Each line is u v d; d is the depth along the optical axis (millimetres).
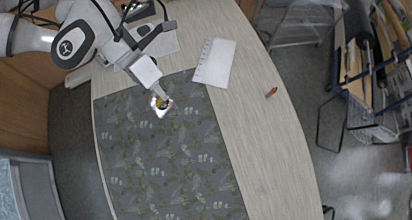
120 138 511
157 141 512
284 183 479
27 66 933
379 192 1152
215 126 529
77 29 206
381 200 1109
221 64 590
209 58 596
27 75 1025
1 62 570
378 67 770
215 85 566
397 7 400
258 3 1320
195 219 446
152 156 499
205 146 511
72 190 1179
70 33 200
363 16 926
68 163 1256
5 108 667
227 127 529
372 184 1200
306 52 1659
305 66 1600
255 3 1444
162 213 448
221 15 669
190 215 449
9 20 97
